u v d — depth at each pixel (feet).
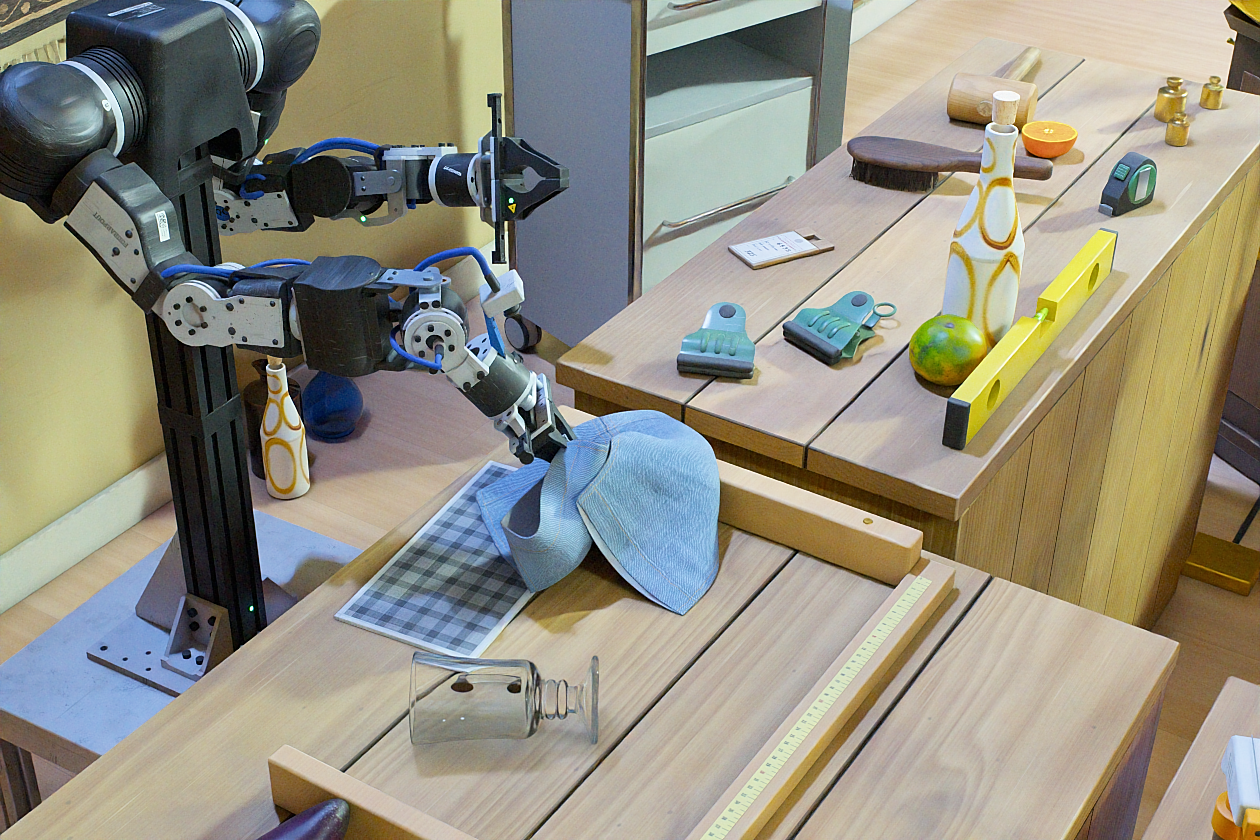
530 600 5.372
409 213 11.658
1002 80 7.940
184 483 6.476
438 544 5.572
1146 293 6.951
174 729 4.878
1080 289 6.544
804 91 10.745
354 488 10.563
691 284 6.766
